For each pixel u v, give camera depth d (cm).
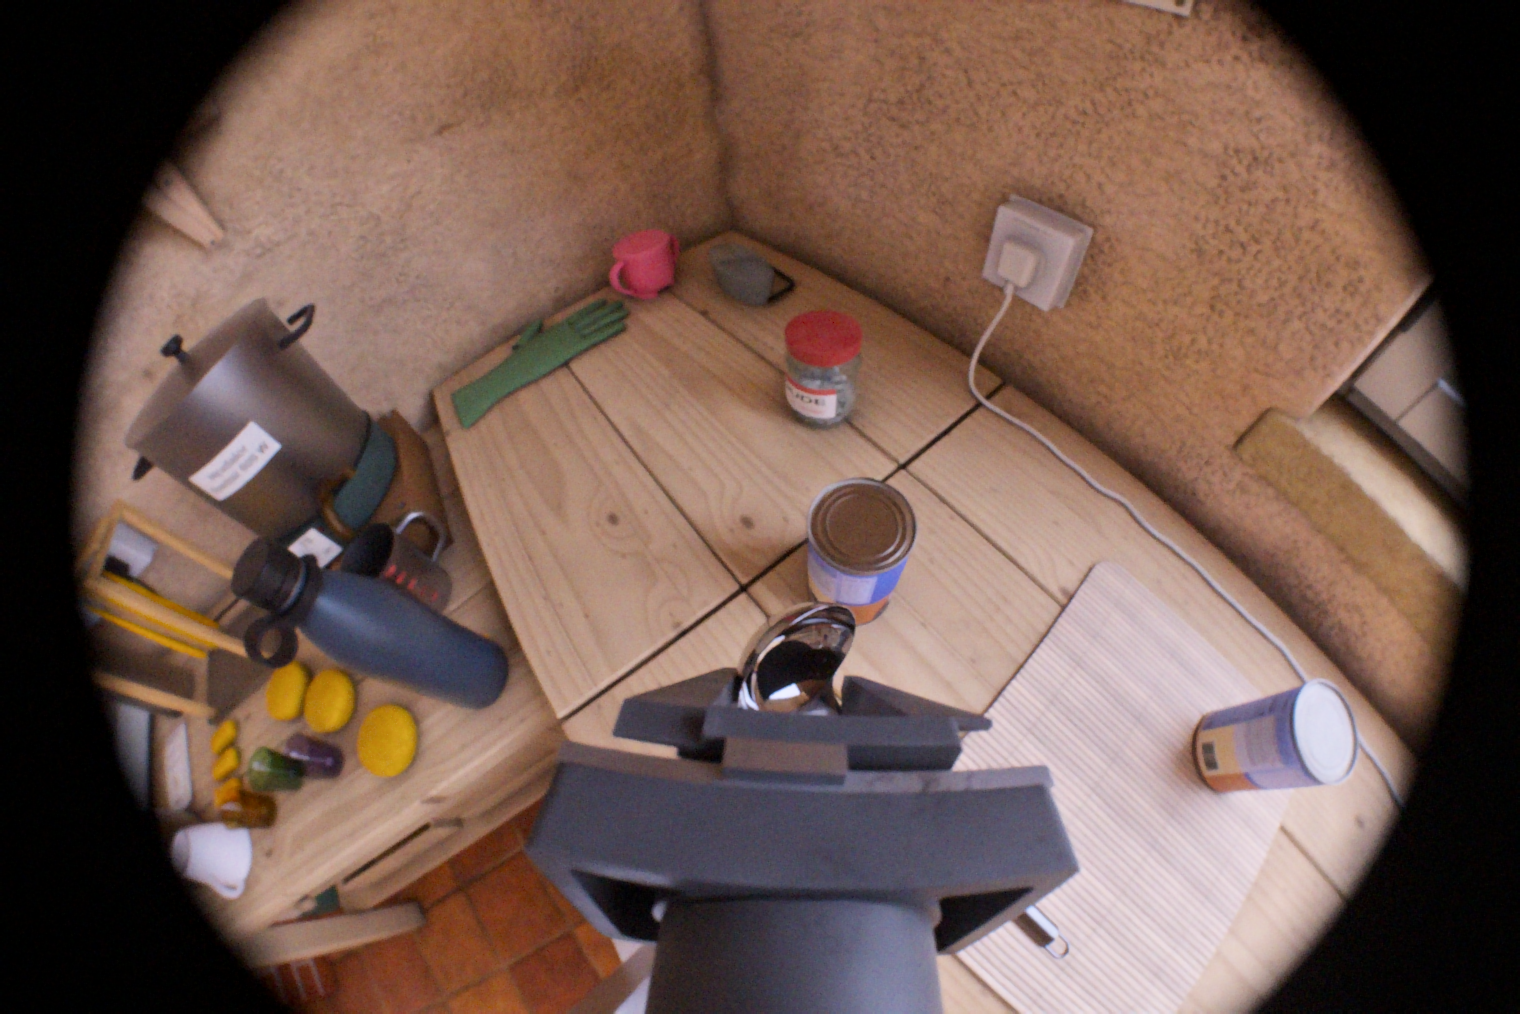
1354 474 22.9
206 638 33.8
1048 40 24.6
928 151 41.9
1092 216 32.4
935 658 35.6
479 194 50.1
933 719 8.4
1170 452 39.9
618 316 64.1
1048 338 44.8
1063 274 35.9
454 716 40.7
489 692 39.9
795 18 40.6
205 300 31.7
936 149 40.9
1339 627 28.3
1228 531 37.4
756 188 69.4
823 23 38.5
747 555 42.2
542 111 47.5
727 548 42.8
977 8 26.4
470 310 60.8
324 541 39.7
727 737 7.9
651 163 63.4
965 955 22.7
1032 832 6.4
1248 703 24.3
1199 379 32.7
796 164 58.8
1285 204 19.1
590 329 62.7
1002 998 20.6
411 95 35.6
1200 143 21.7
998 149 35.6
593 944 81.4
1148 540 38.9
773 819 6.9
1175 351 33.2
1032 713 31.8
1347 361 20.4
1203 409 34.0
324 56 25.9
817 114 49.2
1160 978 18.5
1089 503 41.9
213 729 38.2
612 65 48.5
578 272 68.7
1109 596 36.1
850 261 64.7
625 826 6.5
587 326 63.1
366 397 56.7
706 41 52.6
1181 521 39.6
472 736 39.6
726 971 5.0
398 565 40.2
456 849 76.8
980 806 7.0
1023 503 42.7
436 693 34.3
